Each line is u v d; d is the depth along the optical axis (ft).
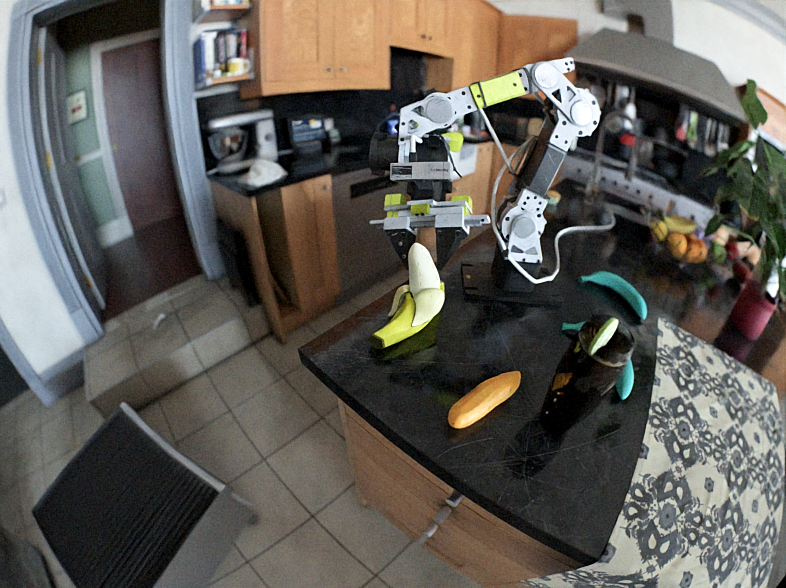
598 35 5.305
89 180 6.370
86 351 3.928
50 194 3.116
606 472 0.892
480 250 2.436
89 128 5.669
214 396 4.450
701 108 4.558
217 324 4.881
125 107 6.343
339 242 5.617
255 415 4.245
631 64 4.830
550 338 1.592
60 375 3.565
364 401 1.289
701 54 3.698
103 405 3.353
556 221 3.047
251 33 3.781
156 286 5.772
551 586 0.843
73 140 5.373
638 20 4.563
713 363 1.229
